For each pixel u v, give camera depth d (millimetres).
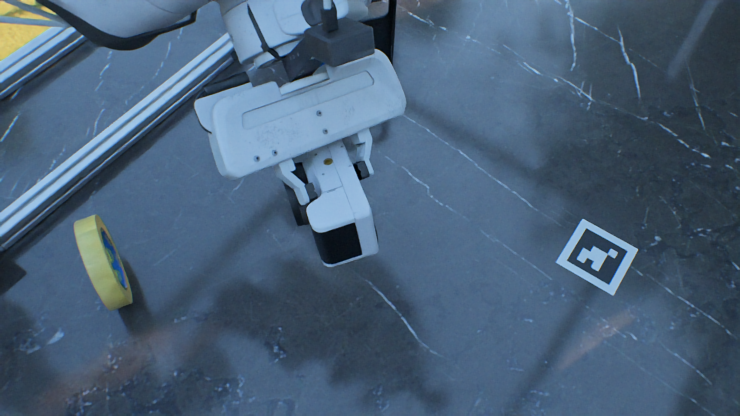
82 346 814
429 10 1151
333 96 657
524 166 982
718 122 1040
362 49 540
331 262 662
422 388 802
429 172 970
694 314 865
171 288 859
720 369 827
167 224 909
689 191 968
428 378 808
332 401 790
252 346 822
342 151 684
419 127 1014
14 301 842
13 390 783
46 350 810
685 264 904
